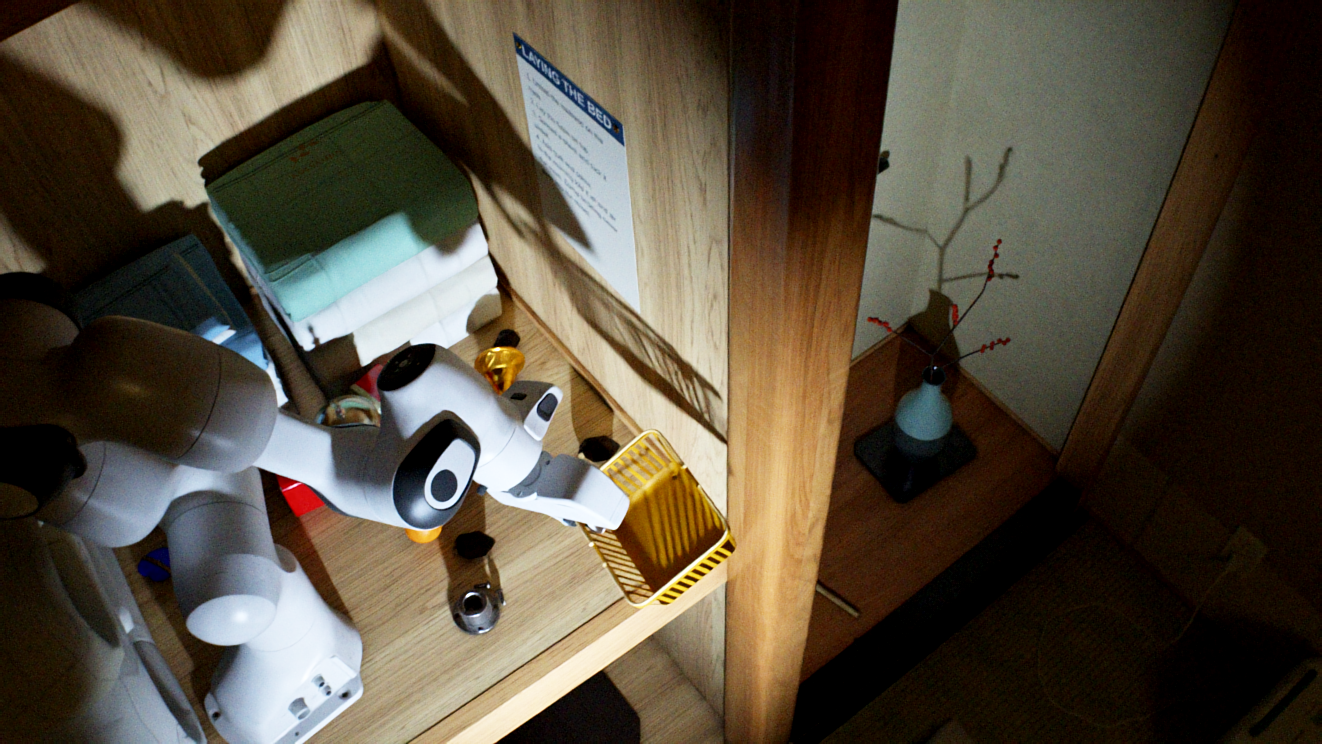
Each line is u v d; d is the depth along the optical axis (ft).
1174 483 6.857
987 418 7.987
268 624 3.739
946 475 7.700
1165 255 5.798
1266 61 4.640
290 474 3.689
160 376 2.913
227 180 5.294
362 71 5.564
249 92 5.231
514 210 5.193
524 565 4.983
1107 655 7.160
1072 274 6.693
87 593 3.932
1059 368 7.267
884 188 6.998
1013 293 7.278
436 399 3.649
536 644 4.758
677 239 3.889
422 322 5.388
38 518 3.279
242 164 5.355
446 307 5.421
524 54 4.132
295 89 5.385
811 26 2.527
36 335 2.930
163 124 5.045
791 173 2.909
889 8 2.625
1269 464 6.052
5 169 4.663
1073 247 6.562
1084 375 7.083
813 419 3.878
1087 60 5.700
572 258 4.878
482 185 5.398
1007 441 7.863
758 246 3.259
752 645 5.379
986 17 6.157
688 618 6.428
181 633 4.866
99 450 3.318
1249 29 4.629
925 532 7.489
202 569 3.615
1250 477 6.237
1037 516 7.483
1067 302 6.865
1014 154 6.576
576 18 3.629
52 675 3.369
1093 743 6.820
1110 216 6.165
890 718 7.035
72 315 3.079
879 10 2.607
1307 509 5.951
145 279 5.059
